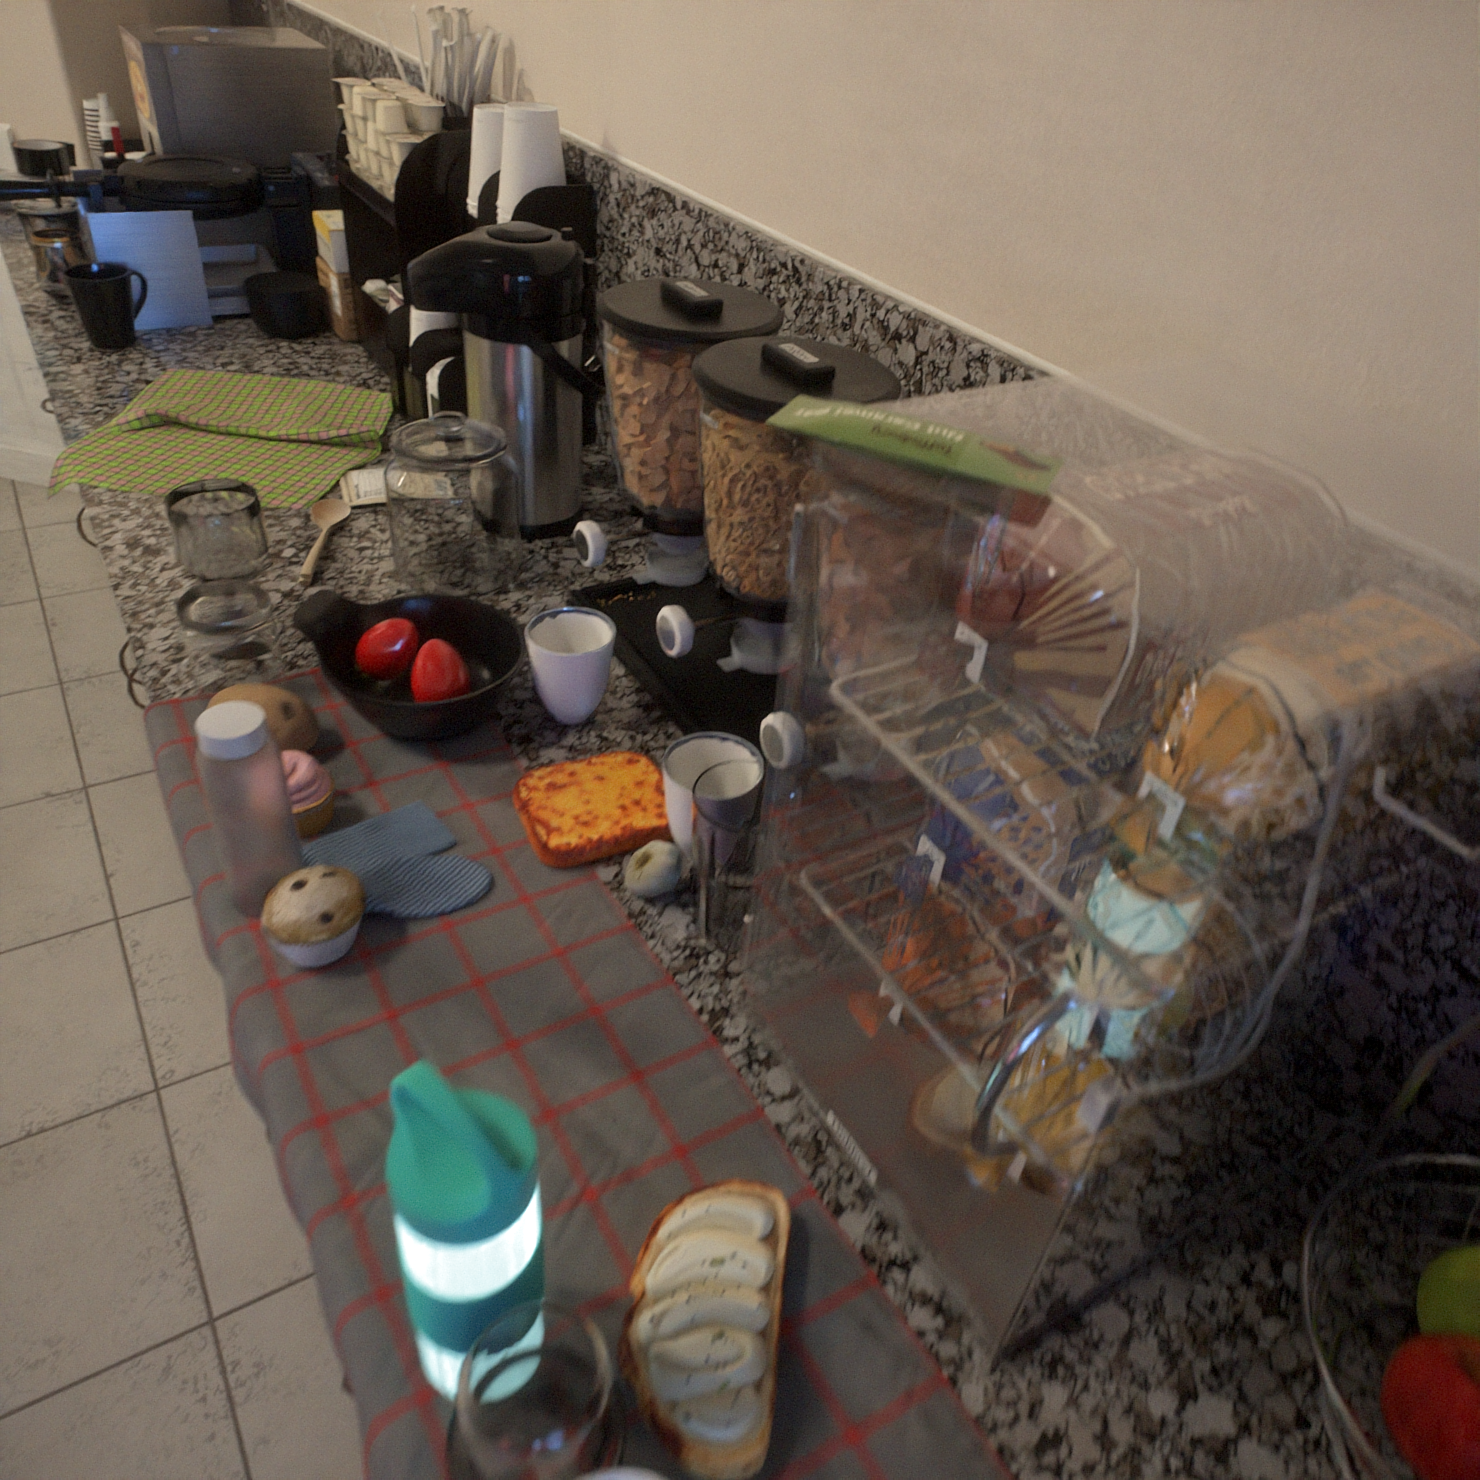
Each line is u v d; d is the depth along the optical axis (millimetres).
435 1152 505
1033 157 828
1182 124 721
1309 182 662
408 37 1833
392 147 1462
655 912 876
